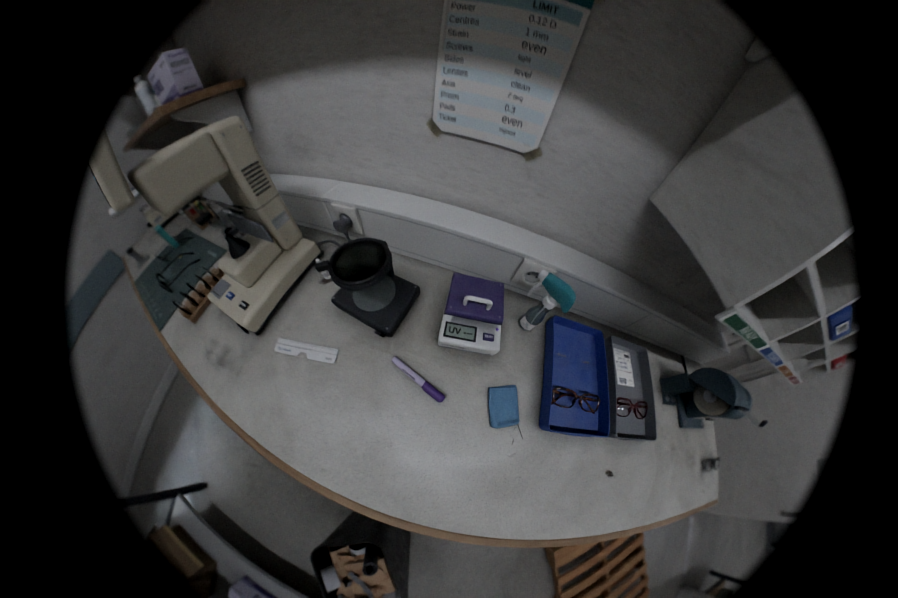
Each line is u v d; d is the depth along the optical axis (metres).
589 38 0.112
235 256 0.256
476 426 0.302
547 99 0.199
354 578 0.258
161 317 0.219
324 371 0.301
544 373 0.367
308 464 0.211
